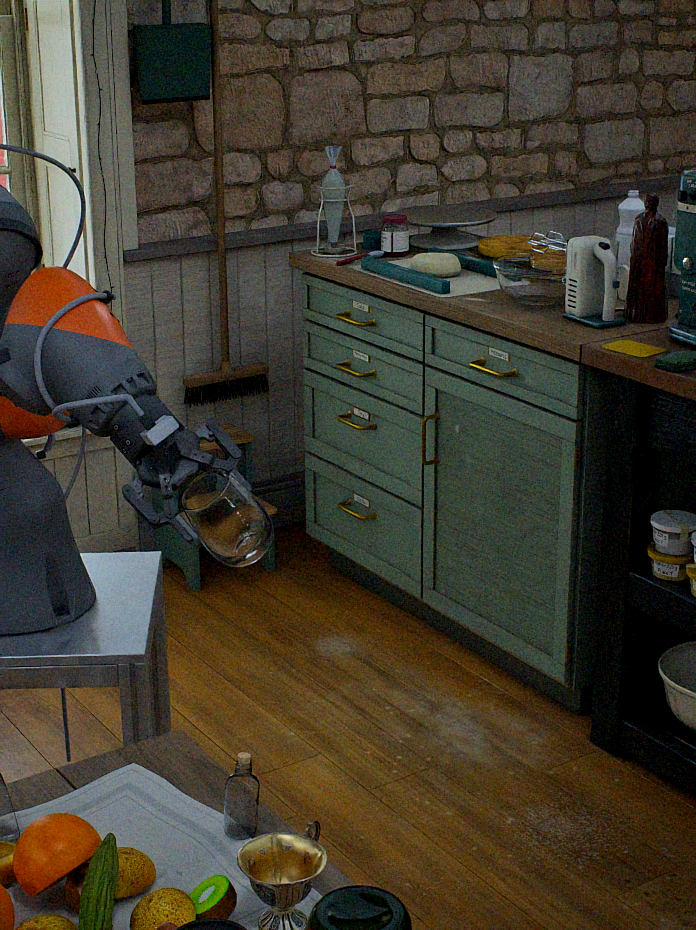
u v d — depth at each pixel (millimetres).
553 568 3525
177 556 4408
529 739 3549
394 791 3340
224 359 4469
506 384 3529
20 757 3486
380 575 4157
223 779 1886
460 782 3373
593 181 5241
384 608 4237
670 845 3131
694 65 5355
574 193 5099
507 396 3548
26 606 2242
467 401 3681
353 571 4413
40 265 4531
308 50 4468
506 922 2893
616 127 5228
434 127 4805
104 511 4436
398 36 4634
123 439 1738
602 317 3389
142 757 1937
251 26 4340
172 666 3914
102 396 1729
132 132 4154
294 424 4750
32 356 1736
